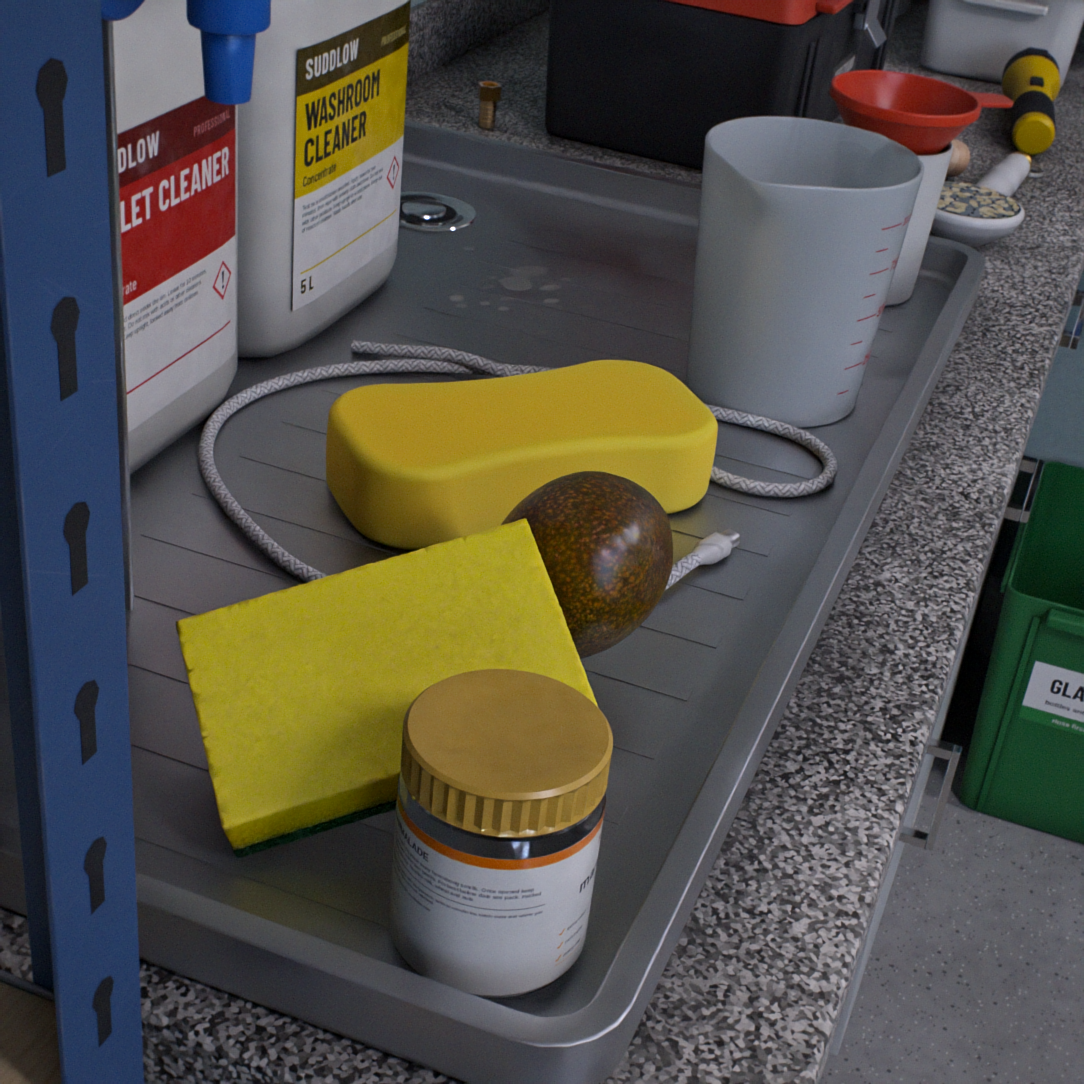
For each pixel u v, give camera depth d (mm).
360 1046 554
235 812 595
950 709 2309
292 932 551
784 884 641
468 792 520
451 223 1175
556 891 546
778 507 878
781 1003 588
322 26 890
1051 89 1544
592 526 673
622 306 1084
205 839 622
